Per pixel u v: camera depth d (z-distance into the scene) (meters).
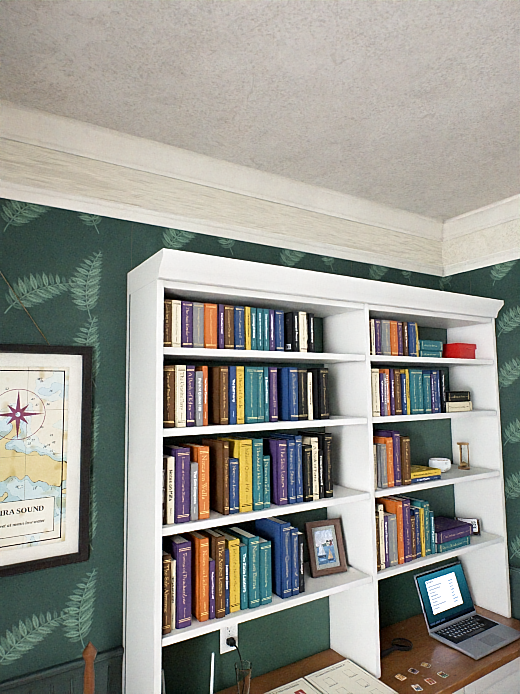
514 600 2.213
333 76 1.359
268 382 1.645
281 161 1.861
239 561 1.533
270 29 1.179
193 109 1.510
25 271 1.502
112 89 1.405
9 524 1.417
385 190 2.146
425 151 1.797
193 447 1.505
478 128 1.642
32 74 1.335
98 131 1.596
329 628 1.964
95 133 1.598
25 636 1.420
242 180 1.923
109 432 1.599
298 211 2.109
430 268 2.539
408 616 2.207
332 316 2.024
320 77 1.363
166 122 1.581
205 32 1.186
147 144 1.684
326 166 1.908
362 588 1.819
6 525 1.413
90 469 1.557
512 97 1.468
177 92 1.423
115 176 1.682
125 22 1.151
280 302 1.705
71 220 1.590
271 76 1.356
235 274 1.533
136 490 1.503
